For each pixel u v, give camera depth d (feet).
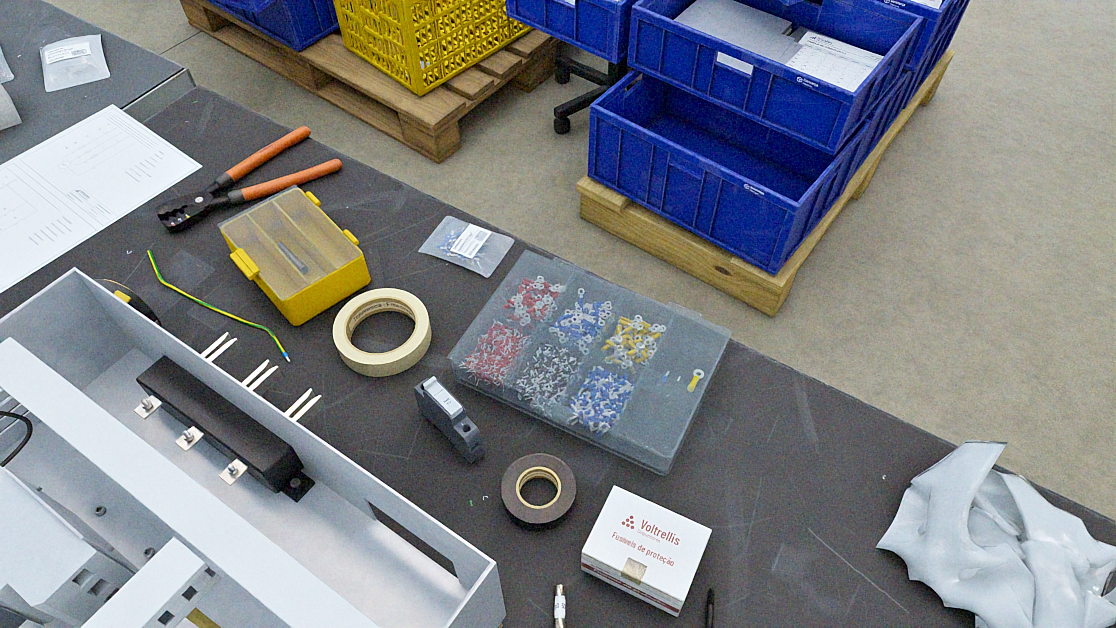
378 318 2.870
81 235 3.131
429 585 2.210
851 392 5.915
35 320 2.355
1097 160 7.466
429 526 1.948
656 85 6.755
